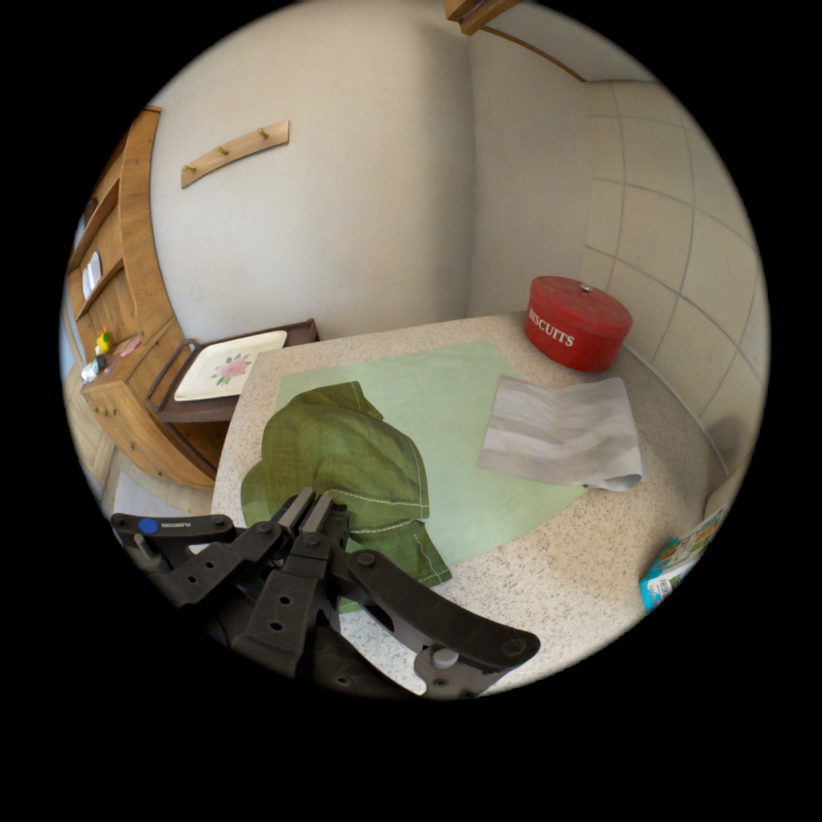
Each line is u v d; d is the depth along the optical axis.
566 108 0.212
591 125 0.185
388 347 0.306
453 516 0.130
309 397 0.161
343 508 0.076
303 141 0.462
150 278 0.395
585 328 0.219
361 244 0.727
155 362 0.432
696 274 0.116
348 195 0.619
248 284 0.671
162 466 0.479
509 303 0.679
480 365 0.270
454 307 0.972
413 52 0.304
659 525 0.055
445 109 0.494
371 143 0.532
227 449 0.159
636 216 0.203
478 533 0.116
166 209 0.351
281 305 0.759
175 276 0.515
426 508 0.116
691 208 0.082
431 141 0.567
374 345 0.311
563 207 0.372
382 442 0.121
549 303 0.252
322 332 0.871
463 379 0.251
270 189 0.521
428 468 0.165
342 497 0.081
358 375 0.259
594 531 0.091
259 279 0.677
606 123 0.150
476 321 0.361
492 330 0.338
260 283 0.686
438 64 0.355
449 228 0.771
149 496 0.082
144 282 0.360
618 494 0.109
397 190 0.650
